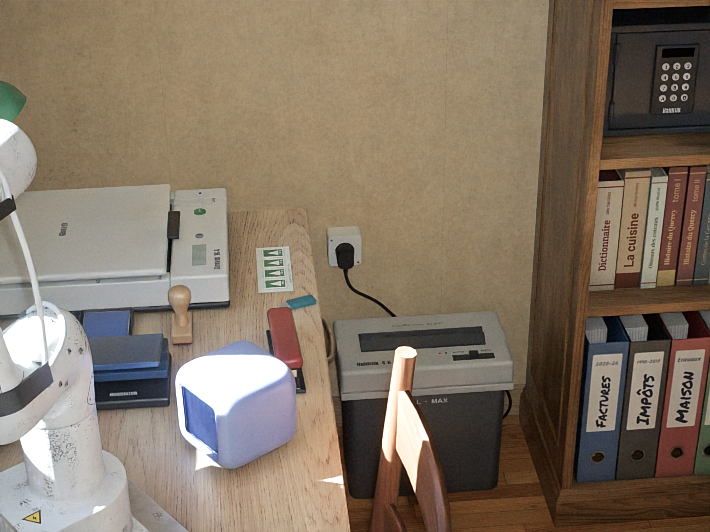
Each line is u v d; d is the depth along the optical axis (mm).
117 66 2455
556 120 2443
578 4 2234
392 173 2617
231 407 1506
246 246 2031
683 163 2251
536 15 2483
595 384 2478
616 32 2212
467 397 2579
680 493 2596
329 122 2550
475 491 2705
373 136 2573
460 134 2589
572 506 2585
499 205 2674
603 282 2422
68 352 1298
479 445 2642
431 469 1410
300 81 2504
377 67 2504
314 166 2593
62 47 2427
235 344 1594
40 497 1385
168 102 2499
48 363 1253
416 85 2530
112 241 1907
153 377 1698
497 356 2553
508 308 2798
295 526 1482
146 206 1999
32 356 1262
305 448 1602
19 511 1378
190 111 2512
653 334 2542
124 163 2552
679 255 2408
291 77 2498
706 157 2250
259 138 2553
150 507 1496
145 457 1590
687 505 2613
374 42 2479
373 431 2600
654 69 2246
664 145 2279
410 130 2575
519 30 2494
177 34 2436
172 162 2561
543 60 2529
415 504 2673
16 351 1260
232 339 1810
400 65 2507
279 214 2120
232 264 1985
